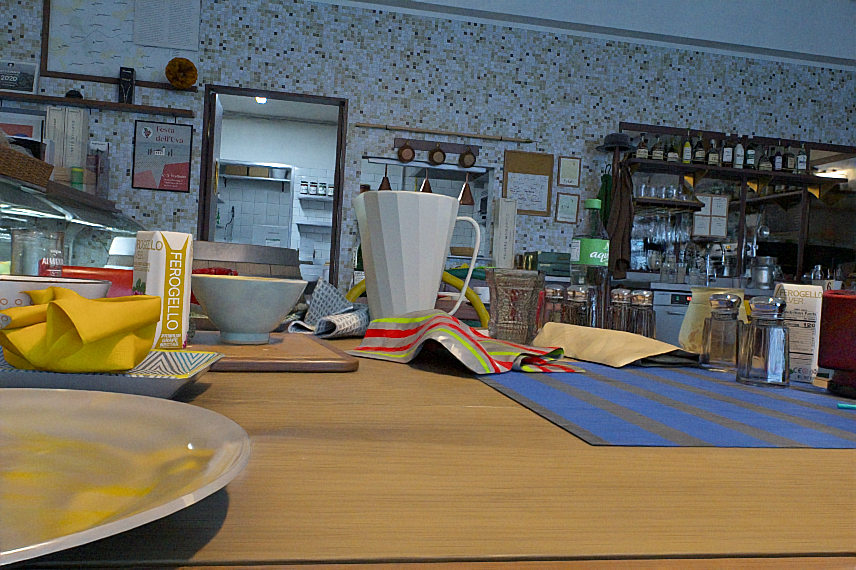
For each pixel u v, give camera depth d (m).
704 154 5.129
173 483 0.225
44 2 4.401
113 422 0.295
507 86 4.983
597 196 4.960
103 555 0.197
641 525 0.249
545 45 5.026
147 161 4.542
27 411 0.300
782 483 0.317
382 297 0.862
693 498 0.285
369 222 0.858
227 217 10.819
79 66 4.457
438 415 0.424
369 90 4.807
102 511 0.211
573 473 0.312
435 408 0.446
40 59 4.428
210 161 4.727
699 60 5.247
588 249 1.169
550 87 5.042
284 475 0.283
